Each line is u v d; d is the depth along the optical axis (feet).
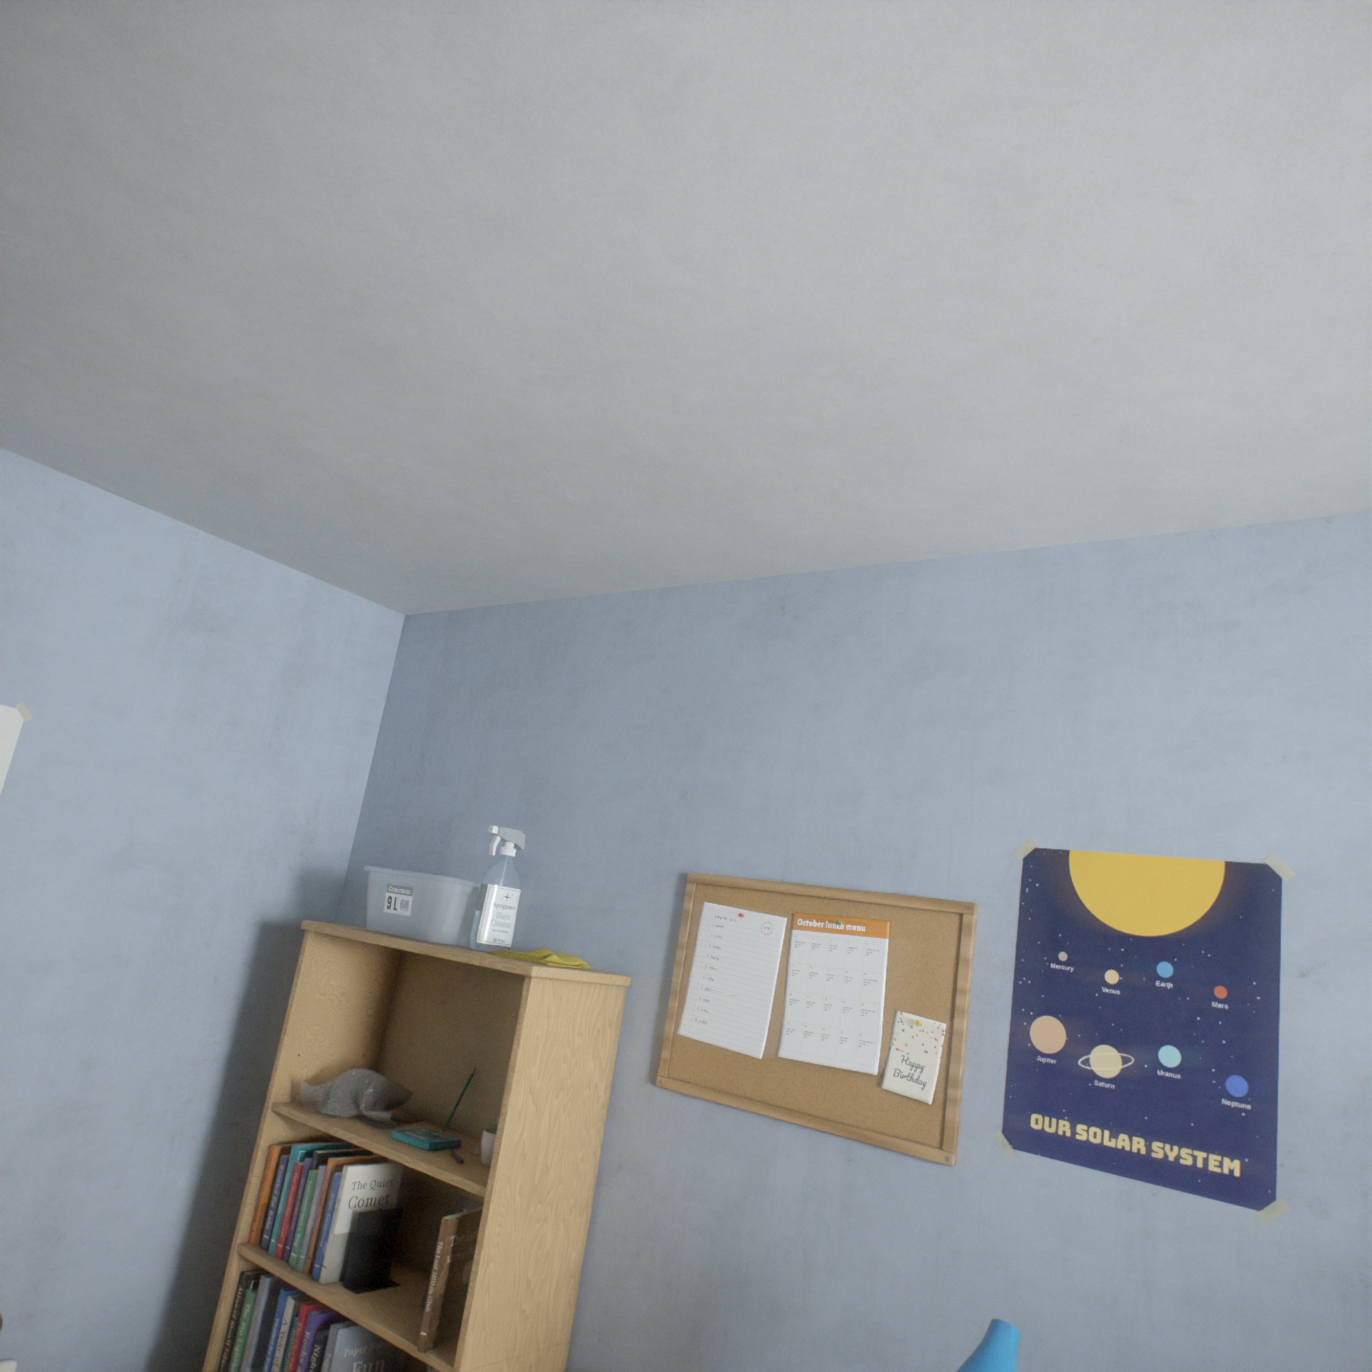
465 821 9.242
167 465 7.654
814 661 7.481
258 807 9.371
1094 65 3.204
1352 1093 4.940
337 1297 7.173
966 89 3.363
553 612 9.320
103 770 8.339
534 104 3.710
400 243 4.620
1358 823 5.229
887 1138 6.151
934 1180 5.975
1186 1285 5.119
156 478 7.951
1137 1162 5.390
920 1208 5.978
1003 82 3.315
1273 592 5.770
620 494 6.897
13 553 7.870
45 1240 7.927
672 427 5.885
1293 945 5.249
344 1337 7.161
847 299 4.514
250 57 3.702
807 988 6.748
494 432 6.295
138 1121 8.485
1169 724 5.904
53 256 5.159
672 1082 7.144
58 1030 8.034
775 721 7.538
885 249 4.165
